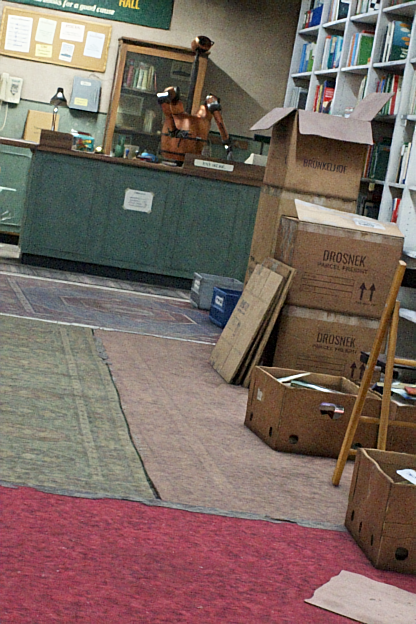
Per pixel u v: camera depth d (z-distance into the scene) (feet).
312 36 37.936
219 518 15.867
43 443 18.133
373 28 32.812
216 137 48.447
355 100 32.942
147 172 41.066
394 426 20.194
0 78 47.422
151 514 15.546
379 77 30.290
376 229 25.966
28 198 40.809
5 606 11.804
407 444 20.263
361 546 15.567
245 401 23.895
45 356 25.052
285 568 14.326
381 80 30.161
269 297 25.527
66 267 41.174
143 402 22.197
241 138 48.628
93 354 26.135
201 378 25.555
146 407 21.820
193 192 41.293
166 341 29.660
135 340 29.015
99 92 47.607
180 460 18.493
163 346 28.830
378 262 25.883
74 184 40.847
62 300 33.722
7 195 46.438
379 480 15.217
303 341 25.829
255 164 41.858
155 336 30.153
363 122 27.822
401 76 29.348
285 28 48.408
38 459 17.214
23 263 41.009
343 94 32.892
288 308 25.740
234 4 48.109
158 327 31.723
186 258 41.476
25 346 25.793
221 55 48.240
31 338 26.887
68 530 14.369
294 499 17.388
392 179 27.878
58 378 23.056
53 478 16.400
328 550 15.289
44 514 14.812
